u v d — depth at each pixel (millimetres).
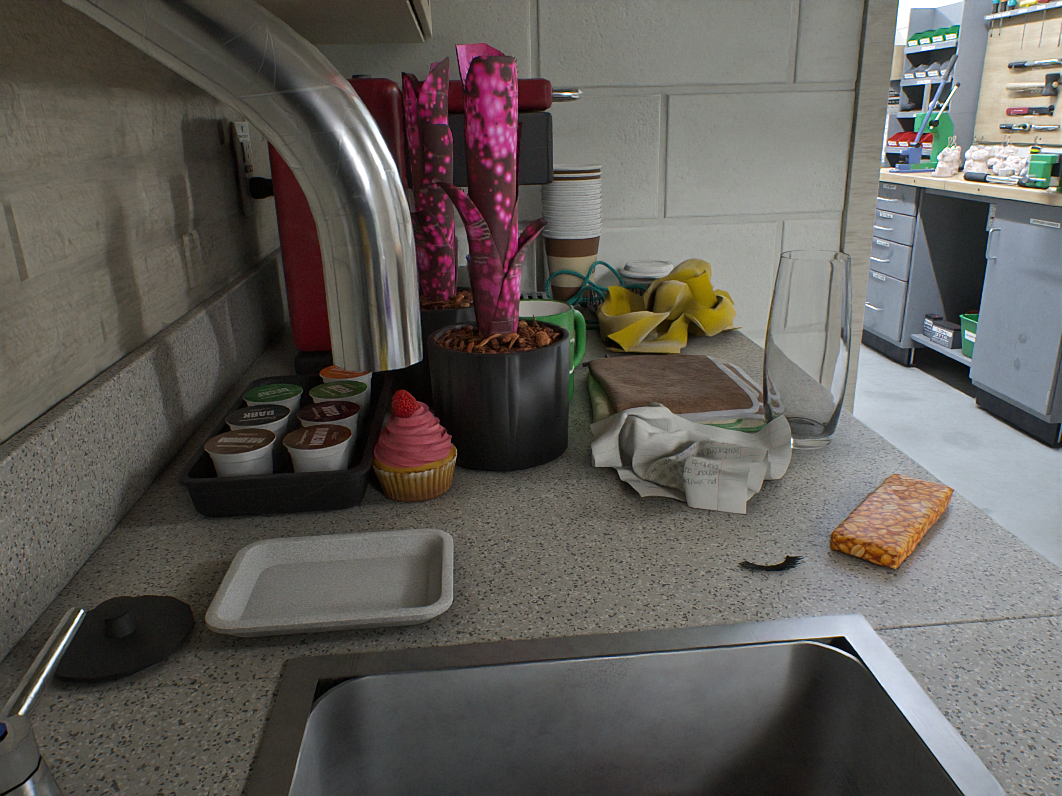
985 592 470
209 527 570
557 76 1224
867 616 451
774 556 514
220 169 941
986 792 331
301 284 853
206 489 568
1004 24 3765
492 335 647
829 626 440
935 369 3806
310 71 156
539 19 1196
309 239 839
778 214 1328
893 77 4440
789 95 1264
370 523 570
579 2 1193
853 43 1248
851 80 1266
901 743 377
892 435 3048
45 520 479
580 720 432
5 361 484
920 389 3540
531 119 835
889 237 3829
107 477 563
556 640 435
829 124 1284
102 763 360
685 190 1297
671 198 1299
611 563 511
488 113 589
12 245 503
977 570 493
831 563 504
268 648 437
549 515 575
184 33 150
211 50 151
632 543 534
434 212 767
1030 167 2715
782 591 476
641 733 438
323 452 582
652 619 453
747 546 527
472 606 470
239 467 581
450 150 756
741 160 1290
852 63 1257
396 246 168
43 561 475
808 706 438
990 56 3875
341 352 176
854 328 1387
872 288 4015
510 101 593
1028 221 2883
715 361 853
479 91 585
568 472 644
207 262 867
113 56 656
